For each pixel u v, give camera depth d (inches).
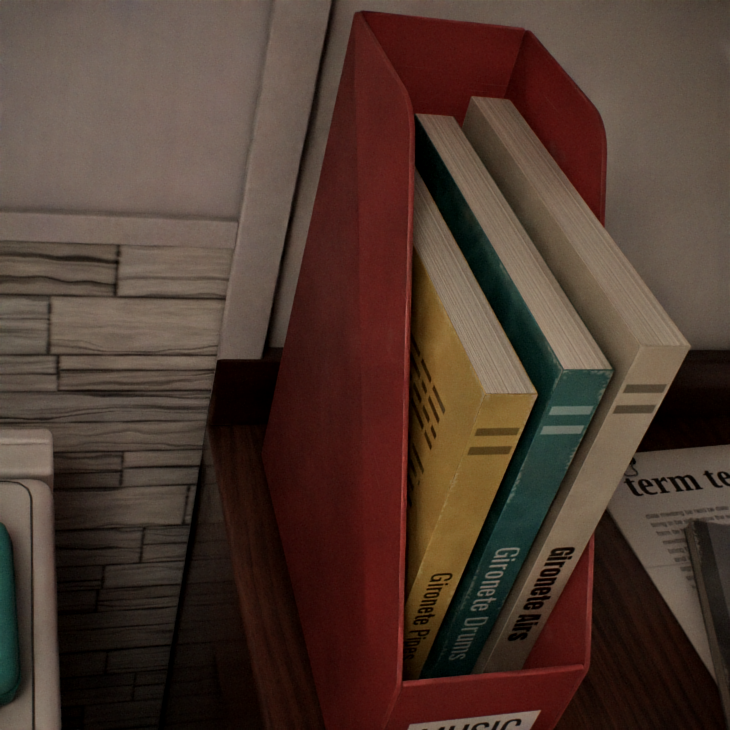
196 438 28.48
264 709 21.83
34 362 25.52
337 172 21.07
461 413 15.97
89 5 20.24
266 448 26.94
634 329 15.55
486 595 18.63
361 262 19.58
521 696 18.91
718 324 30.97
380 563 18.49
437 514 16.87
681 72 24.84
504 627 19.48
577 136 19.10
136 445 28.14
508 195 19.37
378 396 18.63
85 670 34.31
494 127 20.05
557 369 15.37
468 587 18.36
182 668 32.75
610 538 27.74
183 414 27.78
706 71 24.98
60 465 27.98
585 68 24.16
